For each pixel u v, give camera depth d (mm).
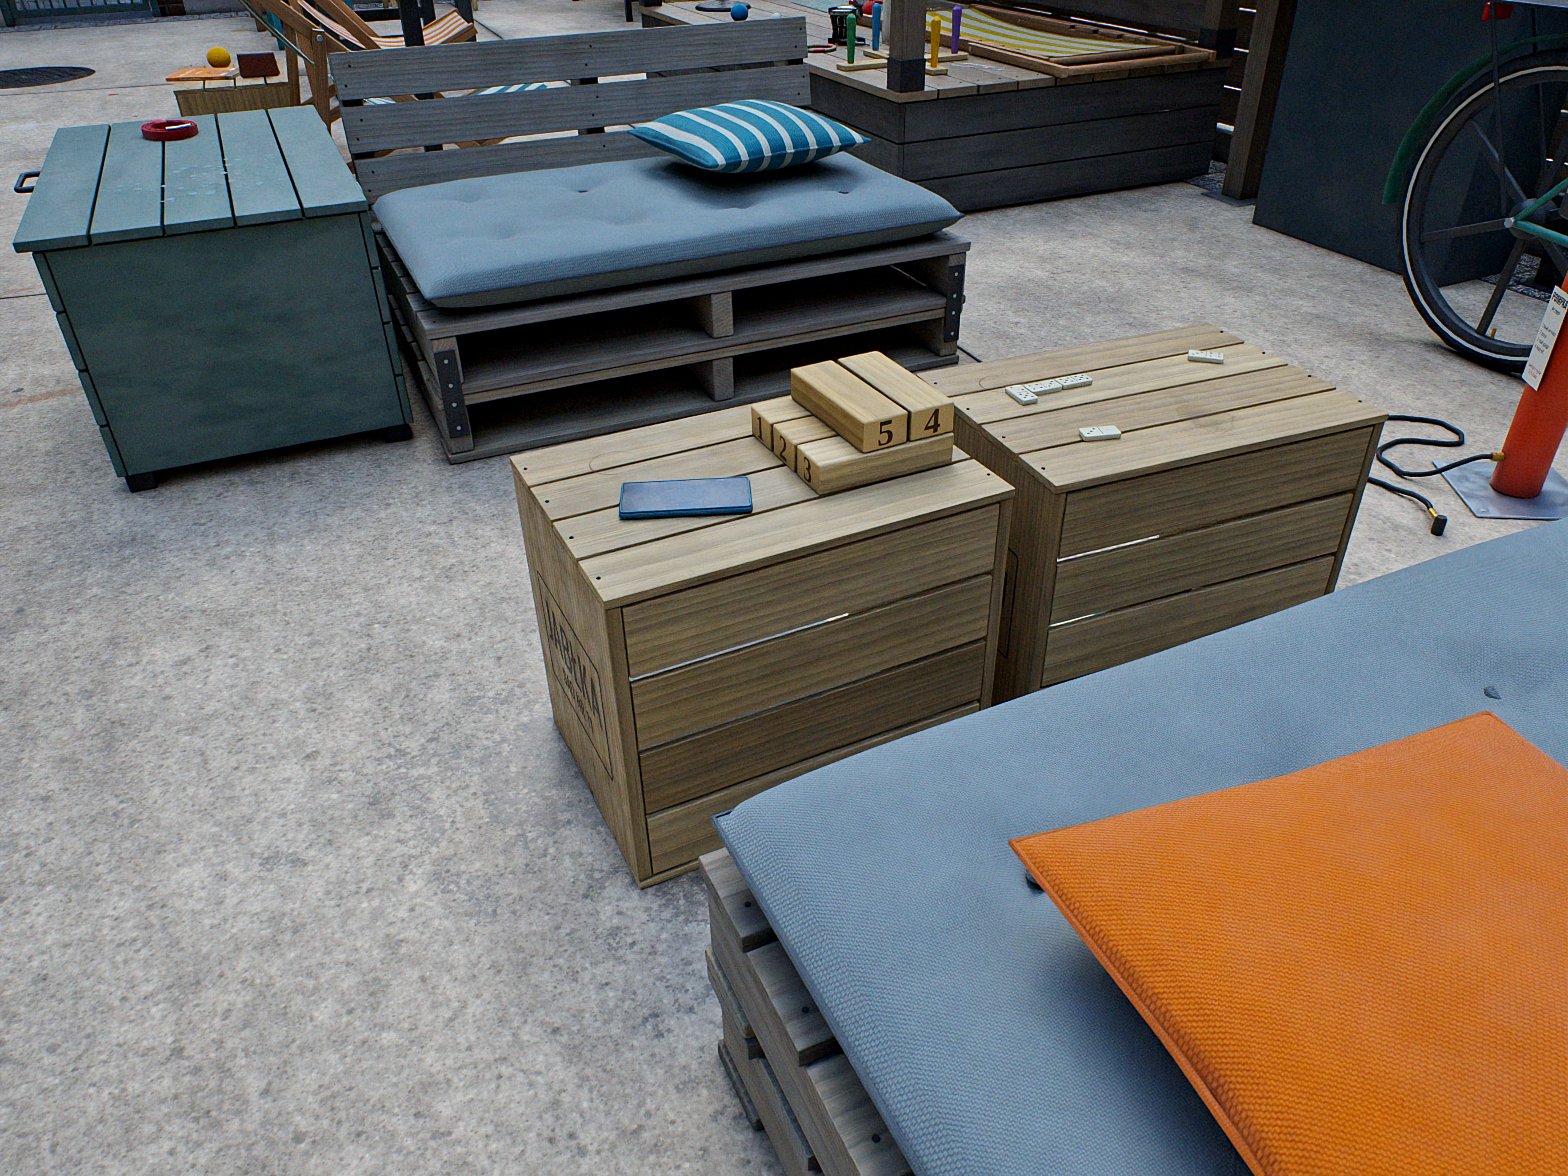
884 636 1342
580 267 2218
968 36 4298
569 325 2553
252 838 1448
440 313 2209
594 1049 1188
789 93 3043
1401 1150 562
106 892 1377
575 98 2830
